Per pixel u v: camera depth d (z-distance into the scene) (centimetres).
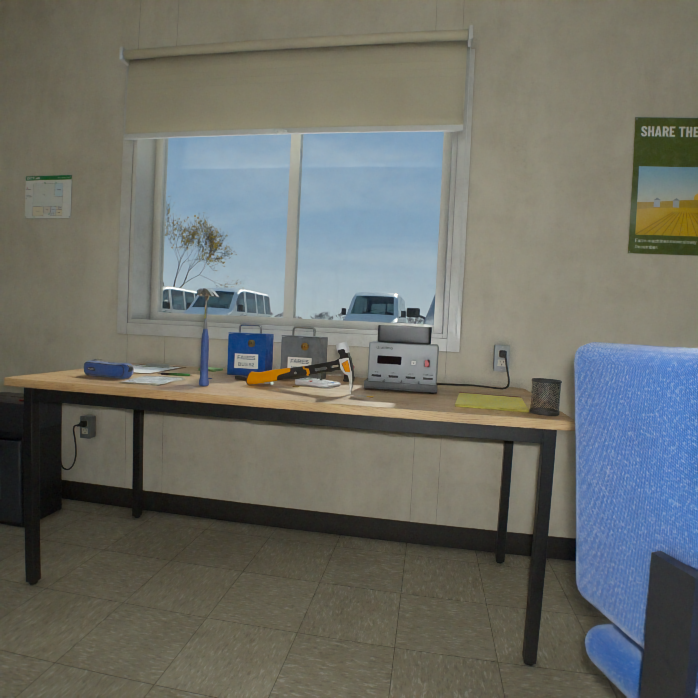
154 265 243.5
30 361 240.4
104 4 225.1
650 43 186.3
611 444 62.2
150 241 241.5
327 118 205.1
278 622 150.1
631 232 190.7
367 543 209.7
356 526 215.4
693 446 49.6
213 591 165.6
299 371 161.4
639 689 63.2
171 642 137.4
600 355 63.7
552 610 162.8
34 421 159.1
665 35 185.2
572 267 195.5
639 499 57.7
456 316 198.5
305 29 209.3
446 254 215.8
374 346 177.7
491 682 127.3
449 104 196.3
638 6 186.3
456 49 195.3
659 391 53.8
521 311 199.6
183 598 160.2
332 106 204.5
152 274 243.9
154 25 221.2
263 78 209.1
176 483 229.6
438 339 205.2
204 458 226.5
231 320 237.8
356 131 202.5
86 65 228.0
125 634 139.4
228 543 202.9
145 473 232.1
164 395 144.8
